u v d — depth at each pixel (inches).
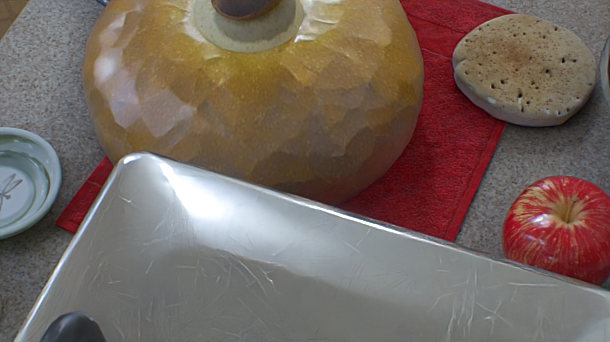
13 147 31.43
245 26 28.76
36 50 34.46
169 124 28.43
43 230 30.36
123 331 18.95
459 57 33.07
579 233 27.37
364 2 30.72
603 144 32.48
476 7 35.65
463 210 30.79
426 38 34.77
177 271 19.71
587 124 32.94
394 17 30.99
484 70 32.74
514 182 31.59
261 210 20.69
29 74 33.85
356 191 30.07
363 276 19.75
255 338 18.92
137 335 18.91
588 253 27.20
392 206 30.84
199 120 28.29
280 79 28.65
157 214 20.53
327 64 29.03
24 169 31.17
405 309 19.31
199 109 28.34
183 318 19.13
